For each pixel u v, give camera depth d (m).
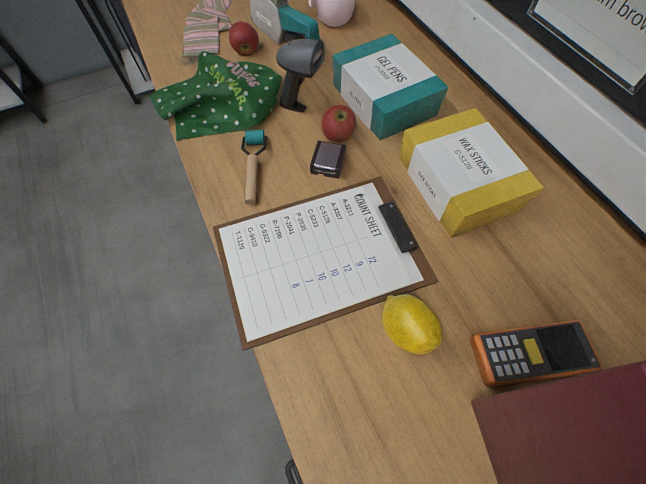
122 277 1.582
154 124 2.026
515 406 0.390
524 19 0.636
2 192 1.815
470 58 0.747
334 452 0.481
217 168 0.717
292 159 0.725
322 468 0.473
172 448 1.267
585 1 0.537
